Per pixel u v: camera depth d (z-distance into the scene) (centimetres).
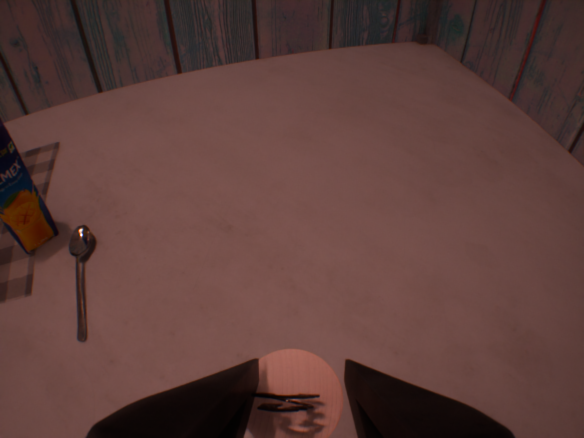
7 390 26.8
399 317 32.6
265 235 39.0
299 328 32.1
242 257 37.1
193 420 7.4
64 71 55.2
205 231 39.4
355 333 31.7
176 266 36.4
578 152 47.8
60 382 27.9
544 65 49.2
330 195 42.9
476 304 33.2
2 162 28.6
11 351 29.3
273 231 39.4
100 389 27.8
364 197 42.7
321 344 31.0
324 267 36.3
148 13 53.9
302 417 13.1
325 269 36.2
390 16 68.4
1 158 28.3
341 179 44.7
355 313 33.0
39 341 30.3
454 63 67.8
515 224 39.8
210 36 60.7
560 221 40.1
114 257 37.0
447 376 28.7
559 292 33.6
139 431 6.5
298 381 13.7
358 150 48.4
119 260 36.8
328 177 44.9
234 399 10.1
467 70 66.0
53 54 52.3
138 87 61.1
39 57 51.5
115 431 6.3
